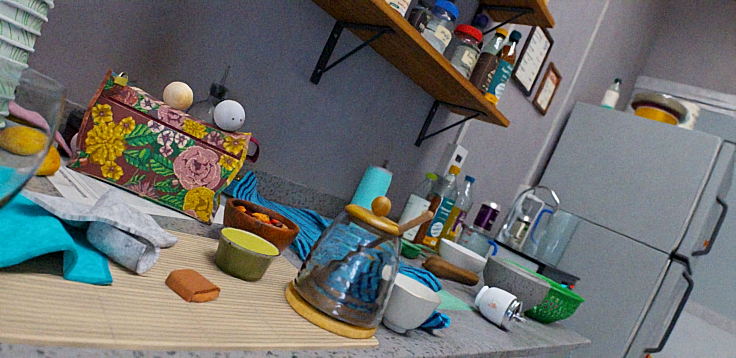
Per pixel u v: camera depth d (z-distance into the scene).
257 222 0.510
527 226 1.707
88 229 0.349
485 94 1.188
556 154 1.872
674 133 1.574
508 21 1.192
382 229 0.429
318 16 0.929
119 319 0.274
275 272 0.513
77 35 0.647
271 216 0.609
